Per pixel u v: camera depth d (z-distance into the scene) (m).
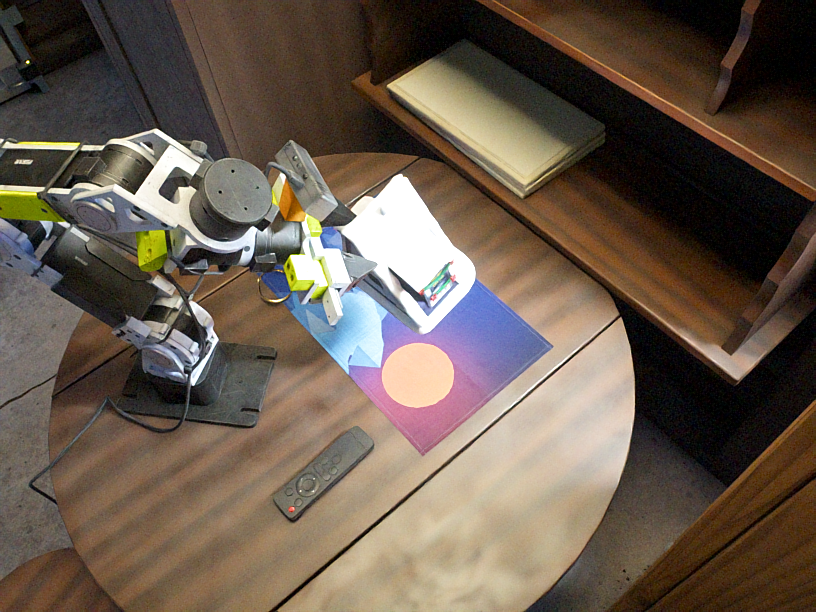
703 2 0.887
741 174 1.167
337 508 0.893
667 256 1.053
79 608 1.092
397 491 0.900
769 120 0.761
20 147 0.685
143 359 0.893
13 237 0.746
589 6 0.898
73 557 1.137
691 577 0.885
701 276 1.029
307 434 0.953
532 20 0.889
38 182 0.642
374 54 1.264
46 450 1.750
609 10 0.890
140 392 0.995
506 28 1.425
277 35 1.216
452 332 1.029
